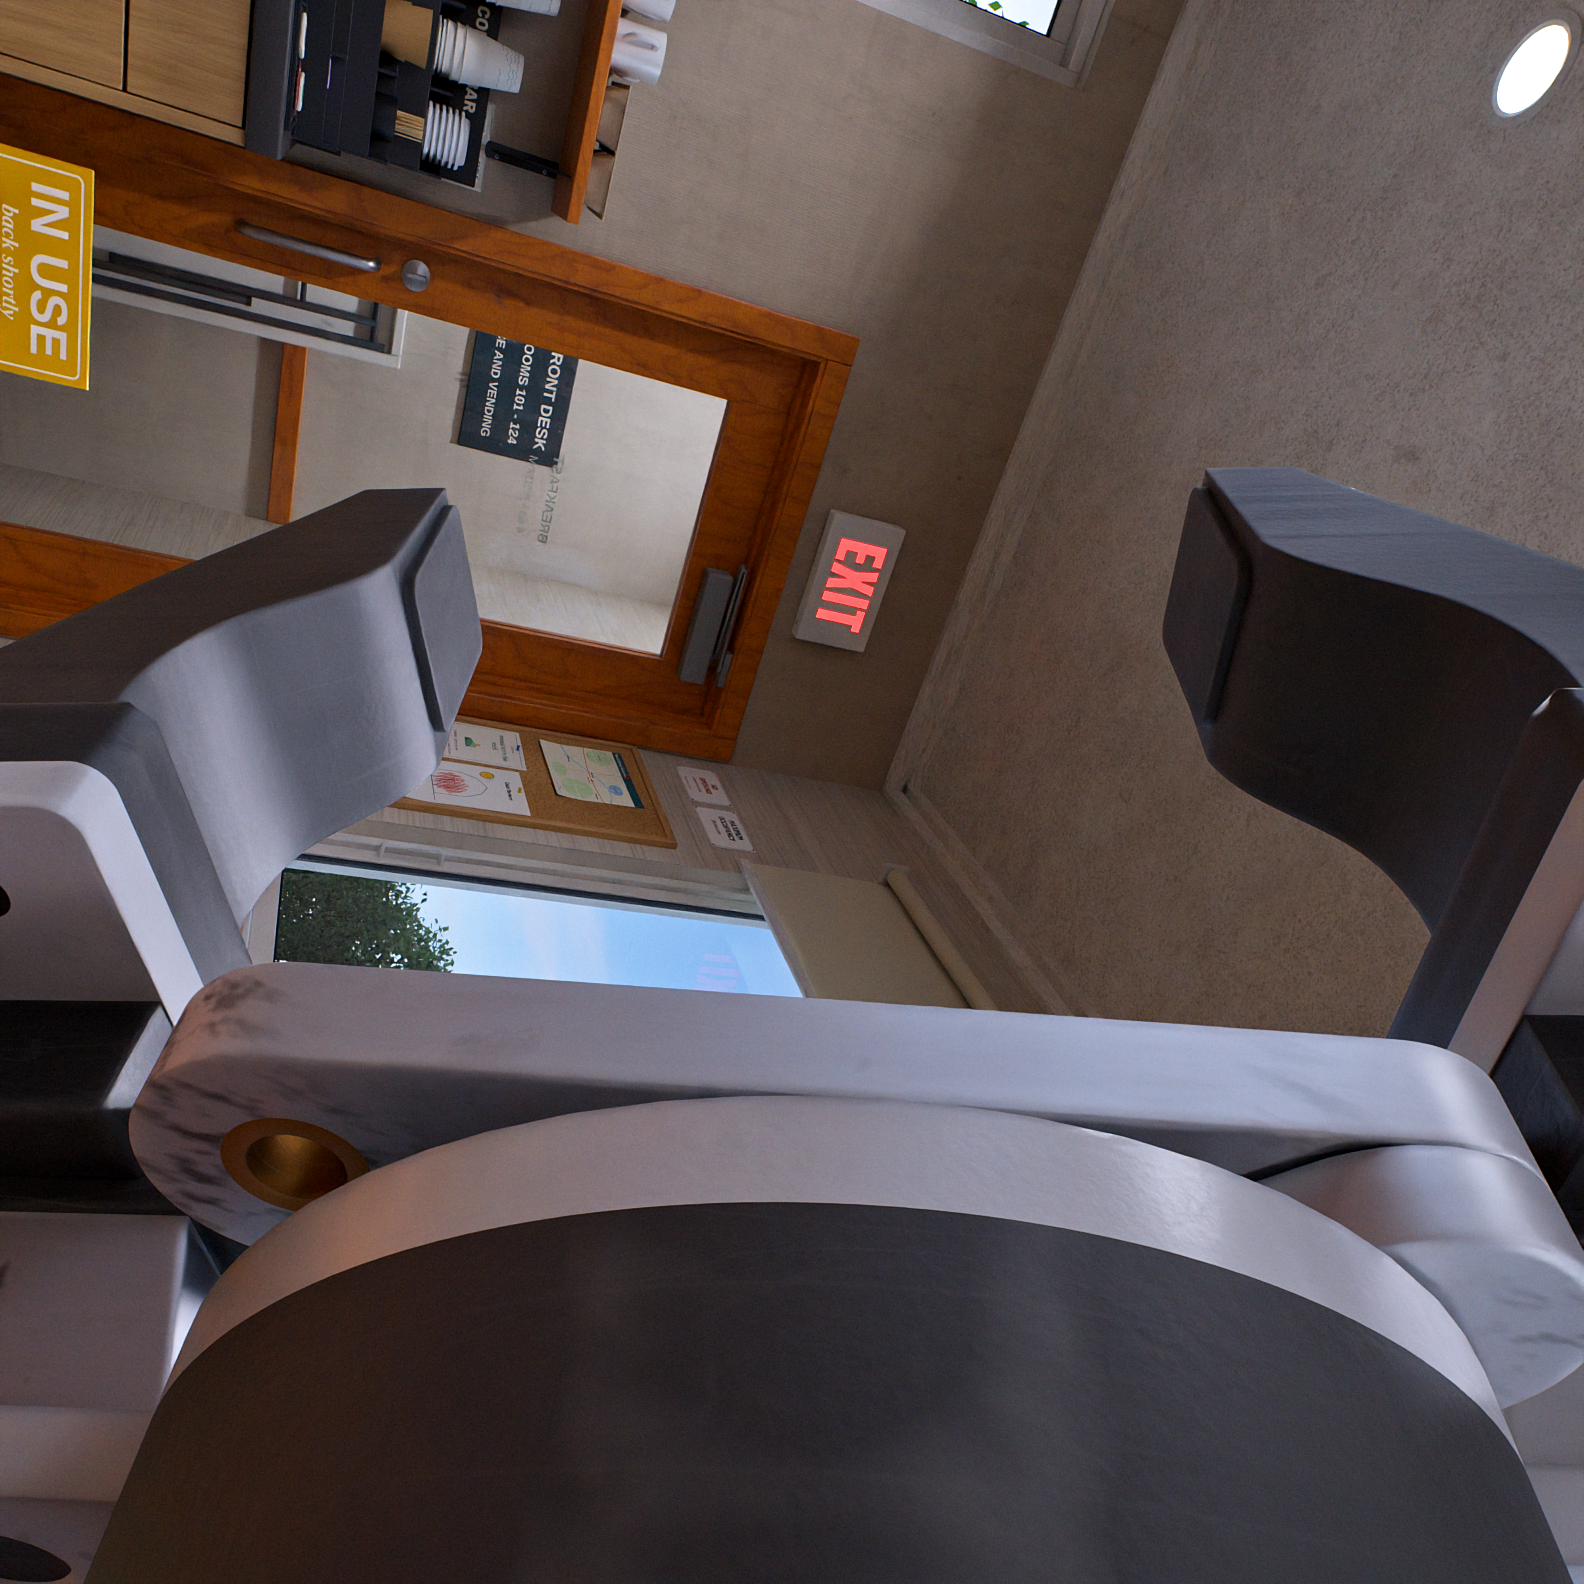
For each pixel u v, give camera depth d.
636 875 2.744
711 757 3.296
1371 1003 1.984
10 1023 0.069
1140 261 2.757
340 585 0.106
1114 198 2.734
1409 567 0.098
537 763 2.971
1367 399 2.118
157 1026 0.069
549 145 2.470
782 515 2.974
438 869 2.555
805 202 2.624
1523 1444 0.054
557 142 2.470
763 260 2.668
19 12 1.720
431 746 0.122
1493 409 1.888
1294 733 0.108
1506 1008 0.065
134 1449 0.053
